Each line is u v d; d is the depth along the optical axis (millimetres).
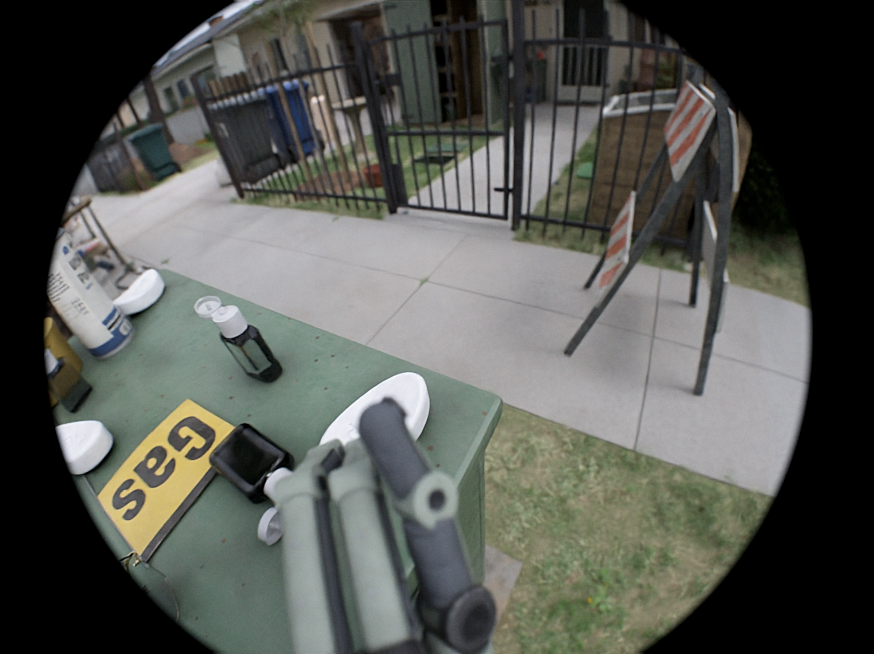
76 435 264
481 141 4121
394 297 1902
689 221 1996
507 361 1452
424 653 84
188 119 8227
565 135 3916
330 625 86
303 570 96
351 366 323
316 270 2240
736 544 808
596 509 988
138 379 350
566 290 1749
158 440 280
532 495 1039
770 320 1397
